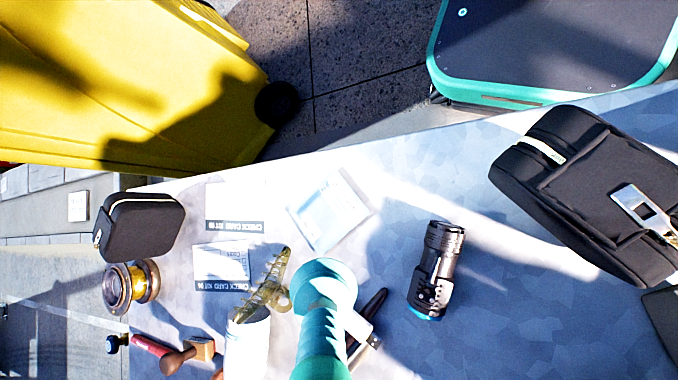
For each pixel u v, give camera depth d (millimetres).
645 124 199
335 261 126
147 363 493
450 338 257
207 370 416
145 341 477
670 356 186
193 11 1003
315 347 80
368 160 300
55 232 2213
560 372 218
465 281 252
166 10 722
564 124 145
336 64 1175
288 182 352
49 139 732
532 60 626
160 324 477
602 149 134
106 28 670
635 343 198
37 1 570
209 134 1099
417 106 1007
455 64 704
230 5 1503
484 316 244
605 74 566
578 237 143
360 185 304
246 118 1162
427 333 266
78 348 2283
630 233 129
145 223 397
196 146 1100
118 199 382
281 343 351
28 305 2865
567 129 143
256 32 1405
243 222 386
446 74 714
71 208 2041
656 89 196
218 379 367
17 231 2659
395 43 1053
